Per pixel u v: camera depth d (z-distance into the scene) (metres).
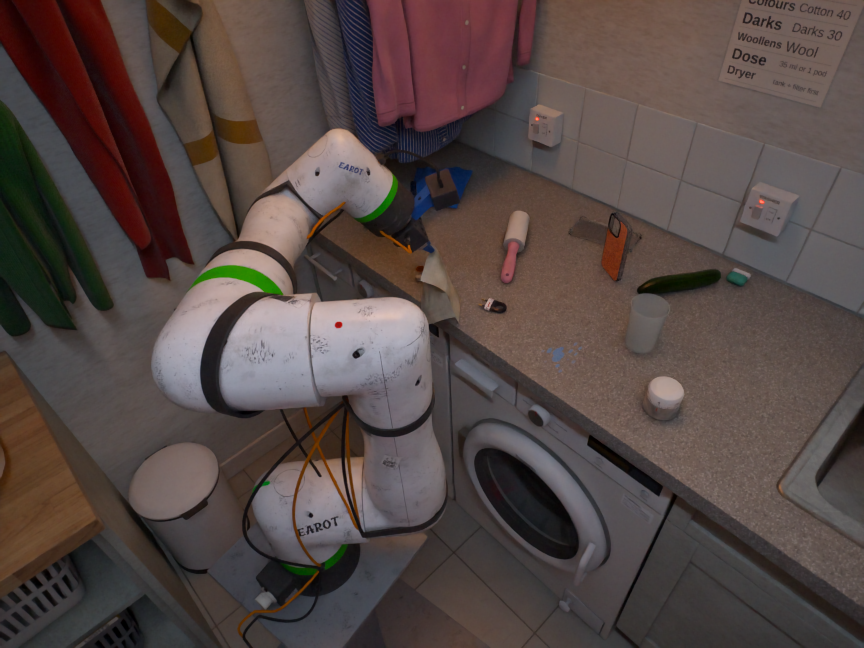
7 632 1.161
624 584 1.372
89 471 1.358
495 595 1.735
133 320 1.516
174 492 1.604
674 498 1.109
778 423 1.047
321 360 0.585
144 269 1.432
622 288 1.333
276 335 0.577
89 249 1.350
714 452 1.010
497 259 1.433
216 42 1.199
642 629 1.418
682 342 1.202
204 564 1.788
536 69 1.537
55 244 1.186
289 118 1.541
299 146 1.605
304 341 0.575
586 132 1.514
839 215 1.164
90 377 1.511
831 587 0.843
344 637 0.974
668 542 1.155
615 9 1.297
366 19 1.188
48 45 1.022
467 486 1.789
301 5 1.413
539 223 1.536
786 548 0.883
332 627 0.987
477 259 1.437
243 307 0.594
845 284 1.223
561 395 1.117
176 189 1.424
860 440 1.208
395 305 0.605
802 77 1.095
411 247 1.076
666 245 1.441
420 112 1.293
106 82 1.127
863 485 1.135
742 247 1.353
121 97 1.154
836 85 1.063
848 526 0.900
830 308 1.253
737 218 1.327
